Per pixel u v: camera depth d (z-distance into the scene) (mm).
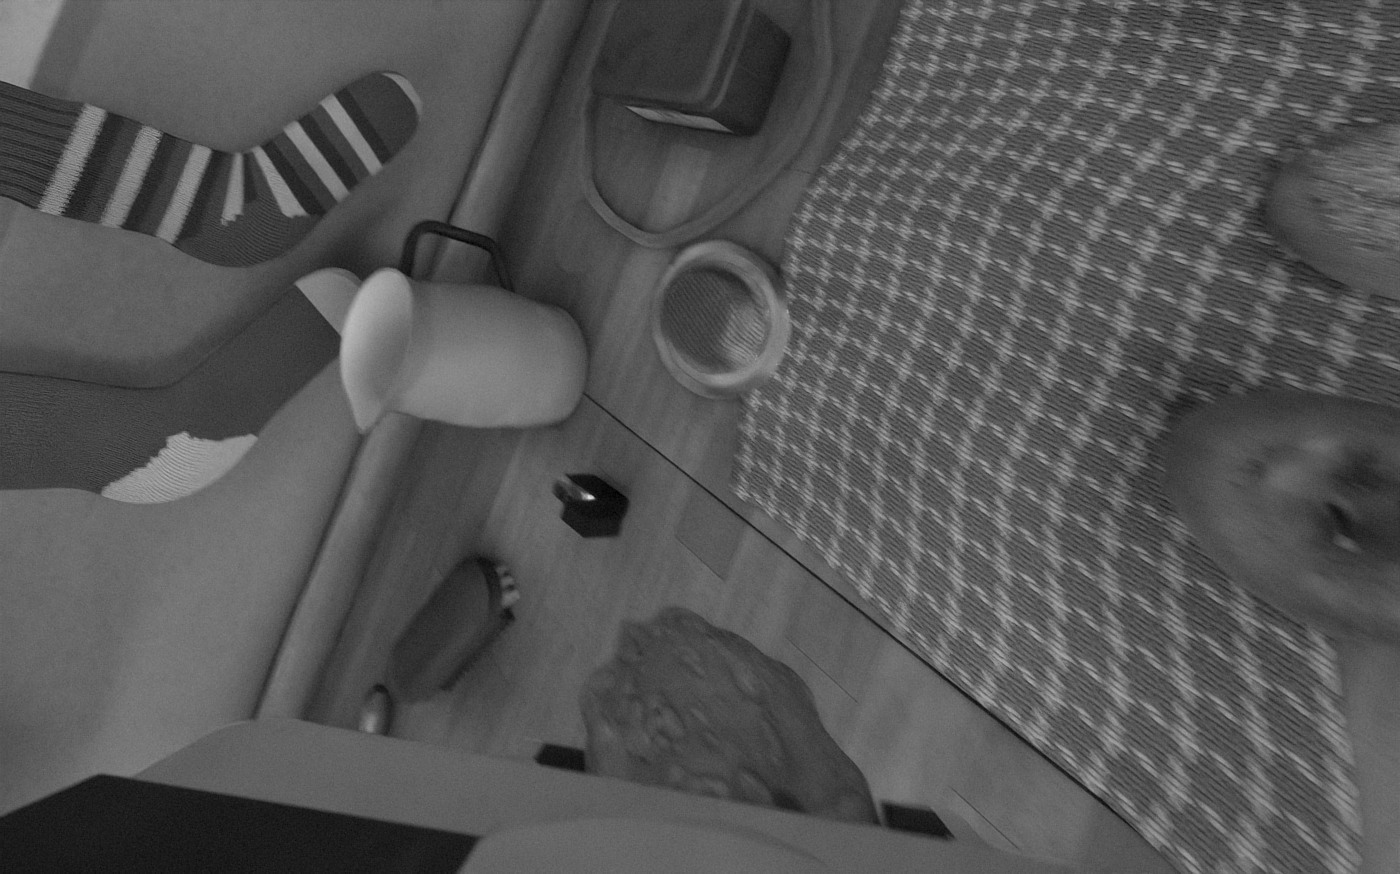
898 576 323
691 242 486
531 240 633
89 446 449
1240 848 225
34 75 445
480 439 597
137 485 474
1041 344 310
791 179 440
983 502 308
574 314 556
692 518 417
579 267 569
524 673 478
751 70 450
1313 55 272
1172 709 246
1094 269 304
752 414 407
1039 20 355
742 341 414
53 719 542
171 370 538
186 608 589
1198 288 276
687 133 523
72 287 484
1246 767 229
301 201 499
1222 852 228
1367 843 208
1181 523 259
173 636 587
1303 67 273
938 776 290
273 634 647
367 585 658
